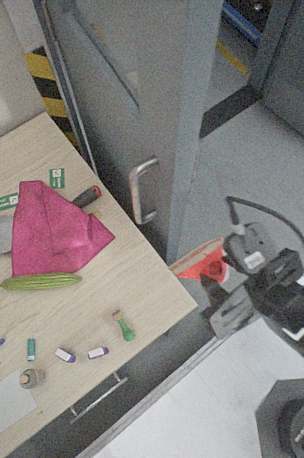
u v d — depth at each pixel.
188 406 0.793
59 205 0.966
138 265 0.934
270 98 1.970
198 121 0.517
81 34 0.729
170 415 0.788
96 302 0.904
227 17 2.069
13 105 1.021
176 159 0.580
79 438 1.519
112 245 0.952
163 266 0.933
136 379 1.592
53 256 0.940
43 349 0.869
